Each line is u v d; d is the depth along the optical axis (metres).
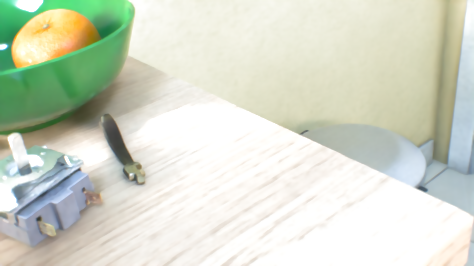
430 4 1.333
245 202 0.279
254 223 0.264
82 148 0.340
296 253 0.243
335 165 0.300
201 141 0.335
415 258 0.235
